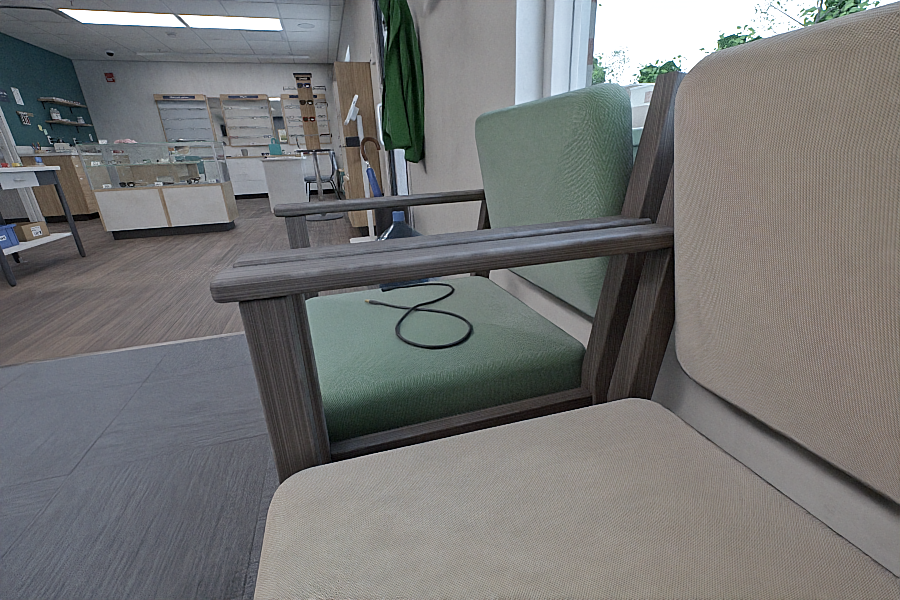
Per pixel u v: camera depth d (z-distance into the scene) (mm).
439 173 1914
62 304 2501
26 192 5811
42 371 1697
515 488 400
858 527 457
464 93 1452
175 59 7530
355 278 415
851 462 372
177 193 4521
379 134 3214
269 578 343
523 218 850
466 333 728
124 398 1472
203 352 1791
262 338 415
